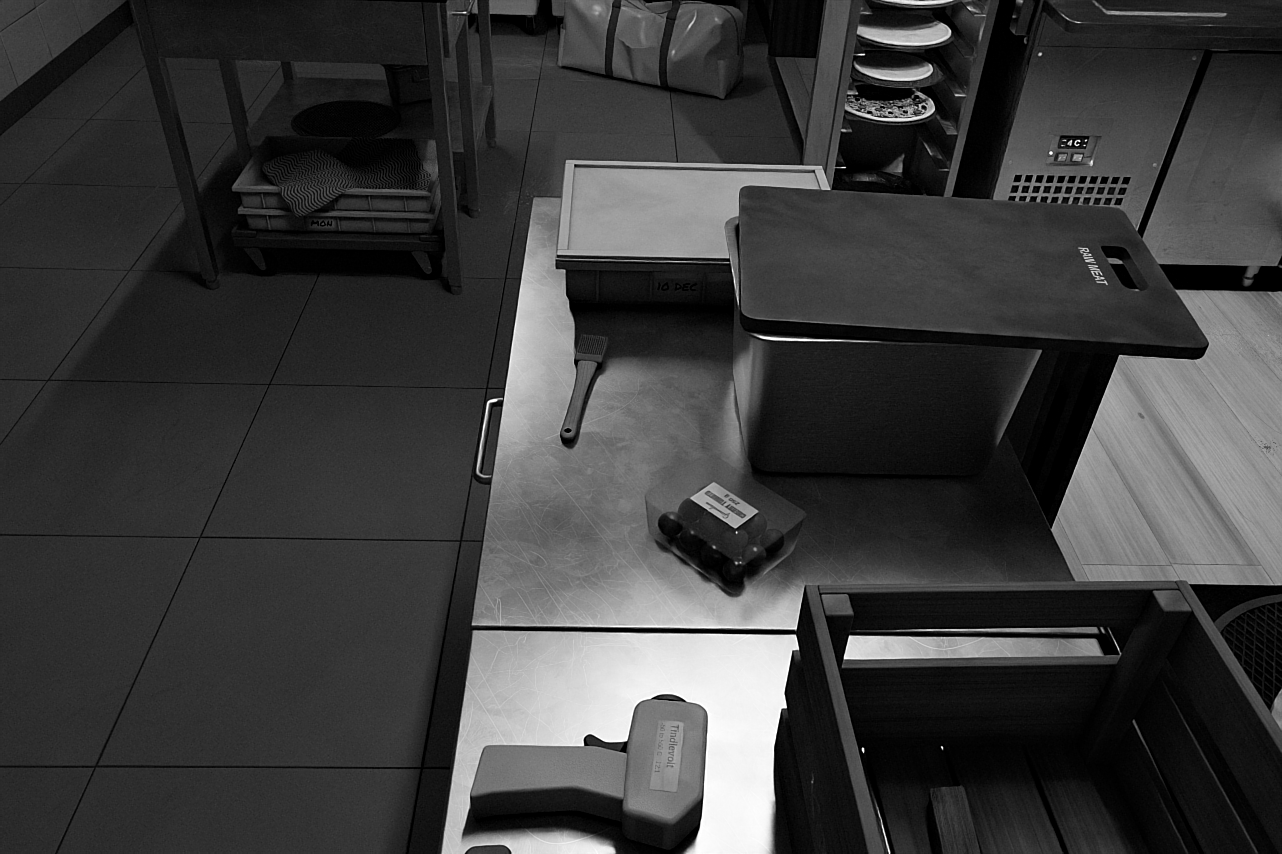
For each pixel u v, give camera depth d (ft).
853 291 3.443
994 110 9.604
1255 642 3.169
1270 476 8.256
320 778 5.897
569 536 3.494
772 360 3.399
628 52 14.214
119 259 10.382
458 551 7.343
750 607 3.268
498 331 9.567
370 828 5.668
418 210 9.772
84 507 7.576
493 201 11.646
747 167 5.202
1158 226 9.807
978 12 9.190
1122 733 2.583
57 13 13.848
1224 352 9.648
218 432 8.297
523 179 12.115
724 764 2.671
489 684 2.846
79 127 12.875
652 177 5.122
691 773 2.502
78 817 5.673
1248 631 3.212
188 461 8.010
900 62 10.177
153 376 8.860
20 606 6.827
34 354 9.059
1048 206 3.987
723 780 2.635
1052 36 8.699
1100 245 3.749
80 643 6.602
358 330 9.513
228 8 8.360
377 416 8.520
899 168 11.353
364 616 6.845
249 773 5.909
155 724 6.149
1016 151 9.324
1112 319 3.352
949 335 3.276
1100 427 8.692
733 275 3.603
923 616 2.374
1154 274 3.592
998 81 9.520
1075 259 3.661
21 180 11.691
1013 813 2.555
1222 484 8.161
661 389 4.169
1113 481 8.150
